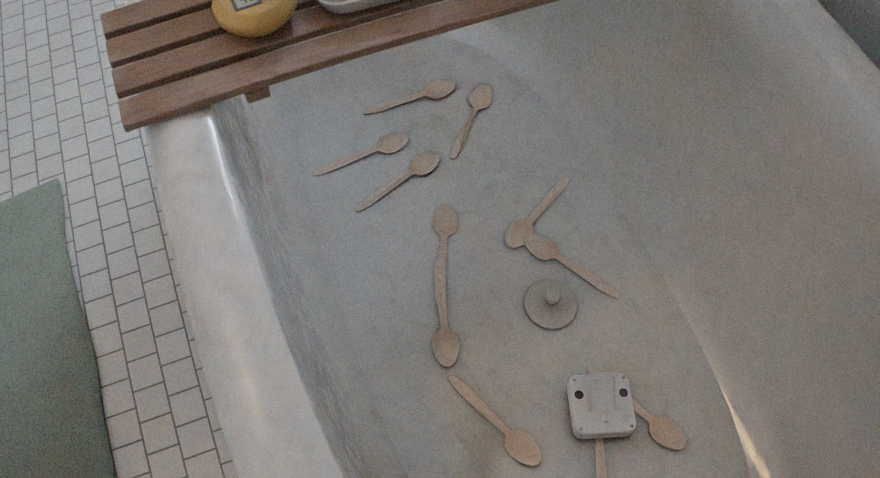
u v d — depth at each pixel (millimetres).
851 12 895
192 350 1208
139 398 1162
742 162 970
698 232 1079
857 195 797
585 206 1177
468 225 1152
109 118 1458
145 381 1177
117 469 1100
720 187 1022
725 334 1044
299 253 1090
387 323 1063
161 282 1271
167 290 1263
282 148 1199
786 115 873
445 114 1265
